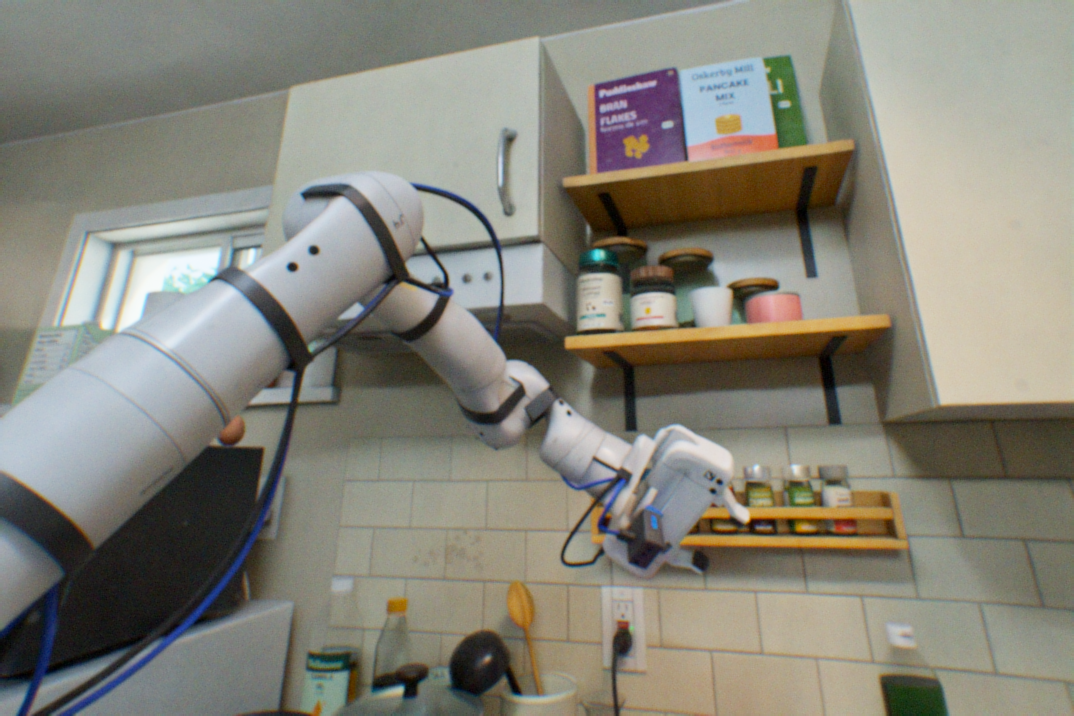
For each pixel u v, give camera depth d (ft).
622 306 3.144
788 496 2.964
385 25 4.471
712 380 3.425
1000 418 2.876
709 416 3.363
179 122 5.451
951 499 2.908
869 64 2.700
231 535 3.203
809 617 2.899
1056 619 2.666
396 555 3.544
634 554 2.061
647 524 2.088
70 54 4.748
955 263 2.320
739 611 2.985
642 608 3.089
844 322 2.667
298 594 3.647
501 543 3.407
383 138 3.329
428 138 3.242
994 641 2.693
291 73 4.999
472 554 3.429
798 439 3.179
